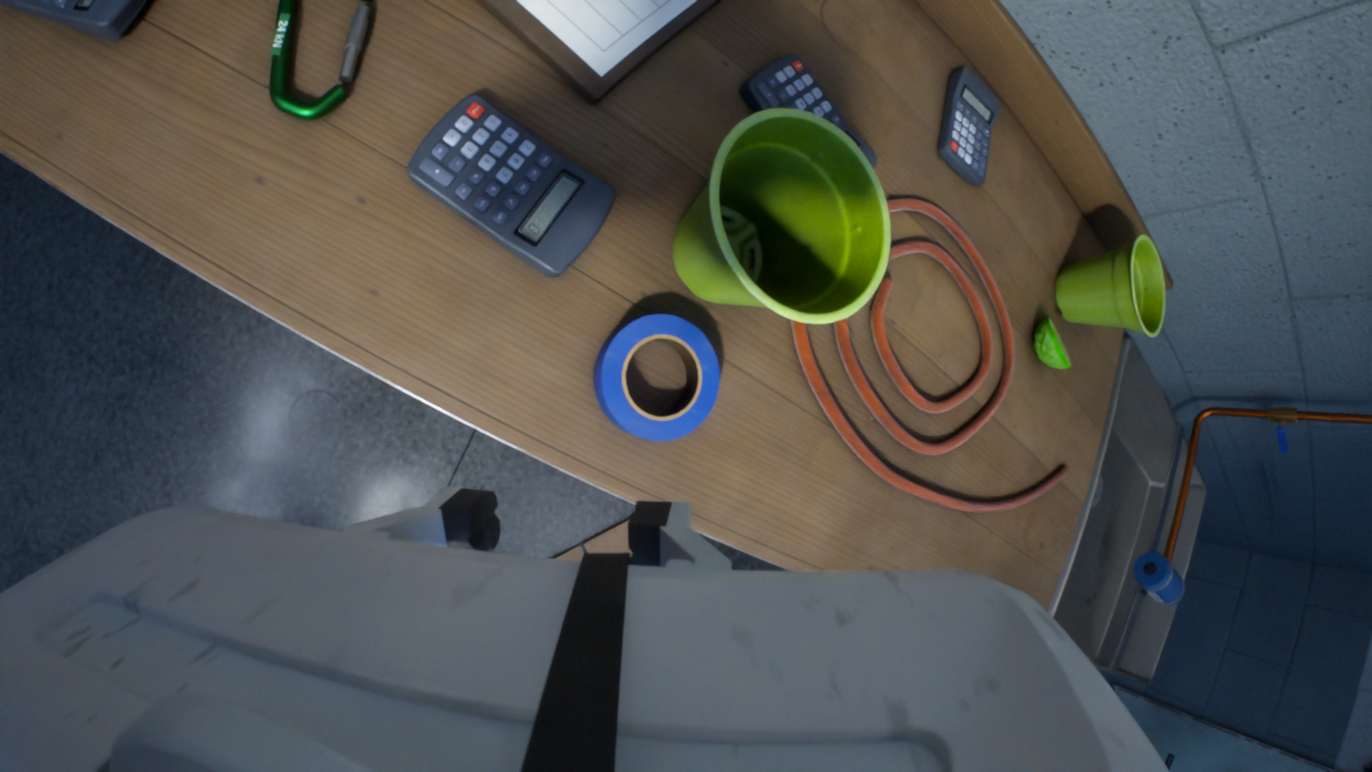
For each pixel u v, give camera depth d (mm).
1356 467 655
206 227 227
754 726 56
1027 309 534
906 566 459
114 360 755
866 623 74
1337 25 232
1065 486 589
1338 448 654
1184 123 415
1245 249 493
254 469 900
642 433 324
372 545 90
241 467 887
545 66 308
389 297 277
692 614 77
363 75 259
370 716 54
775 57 382
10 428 640
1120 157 507
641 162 339
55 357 690
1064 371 576
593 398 332
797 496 401
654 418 327
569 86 315
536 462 1166
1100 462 640
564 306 322
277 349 917
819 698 60
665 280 350
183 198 219
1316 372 562
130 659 52
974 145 472
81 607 58
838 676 63
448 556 89
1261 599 1199
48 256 669
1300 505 893
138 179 205
